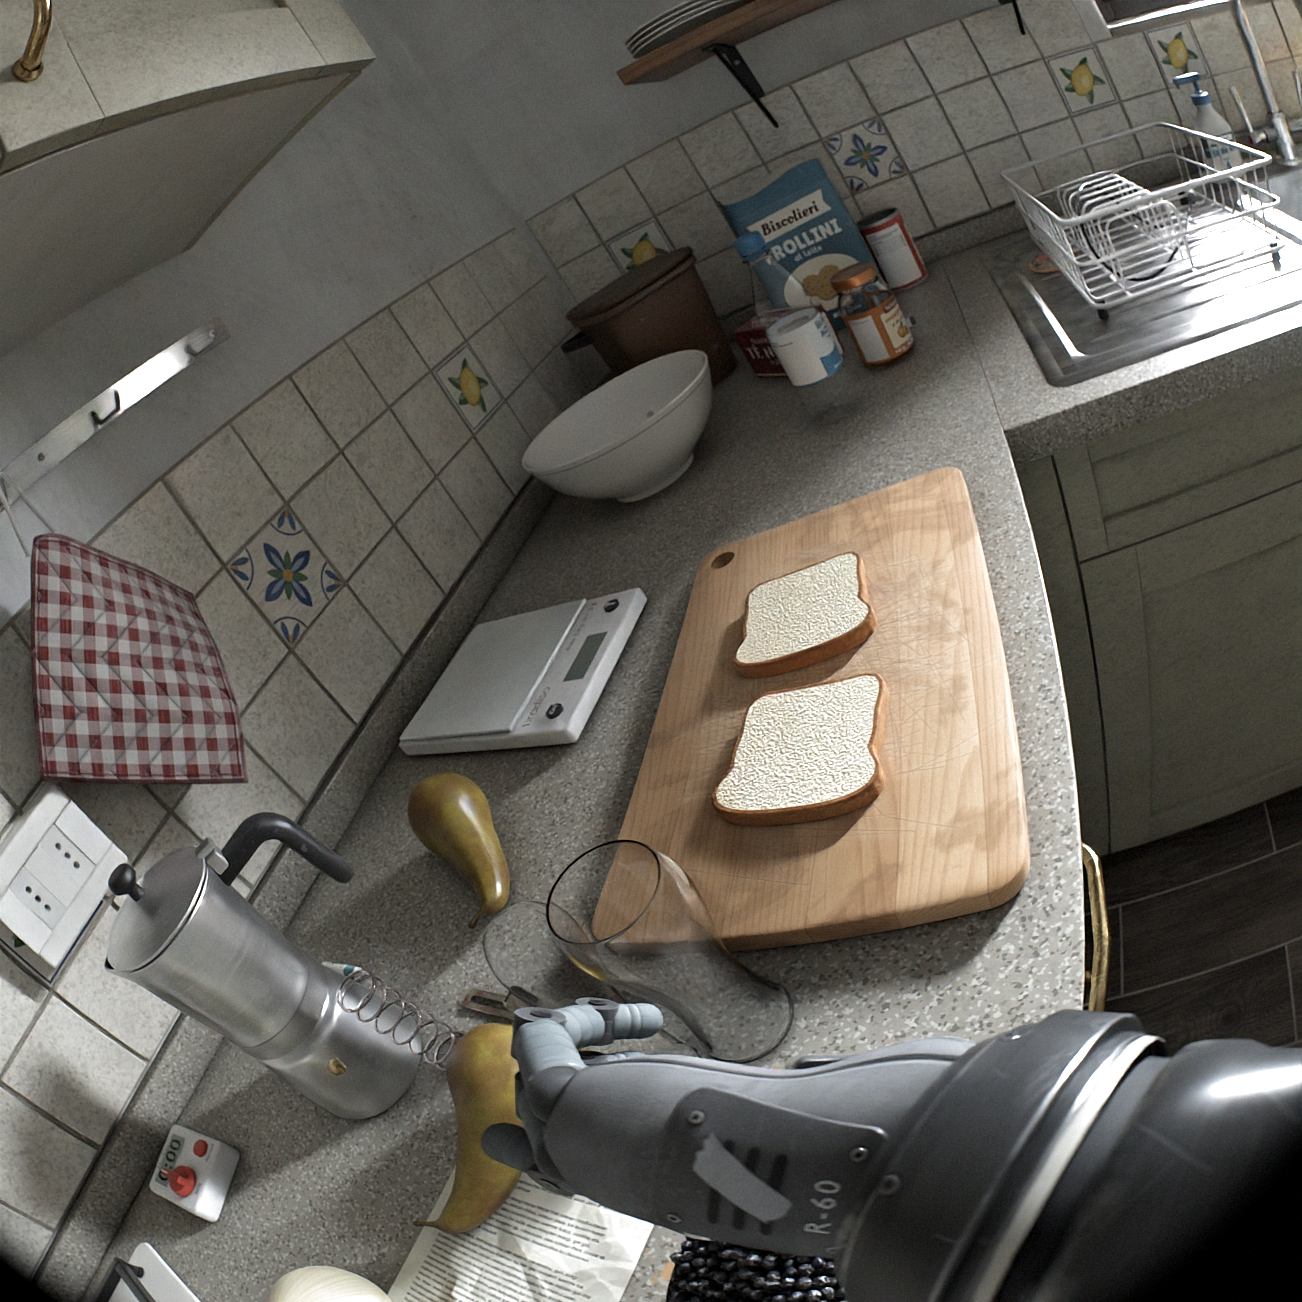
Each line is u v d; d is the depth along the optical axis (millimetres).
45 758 395
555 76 1066
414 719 698
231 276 713
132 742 448
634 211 1168
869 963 295
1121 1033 69
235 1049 434
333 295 839
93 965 392
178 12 344
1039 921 257
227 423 669
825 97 961
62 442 510
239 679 607
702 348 1072
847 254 951
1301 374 449
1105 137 742
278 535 687
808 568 544
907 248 976
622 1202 98
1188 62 674
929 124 929
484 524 947
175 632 517
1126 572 643
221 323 686
